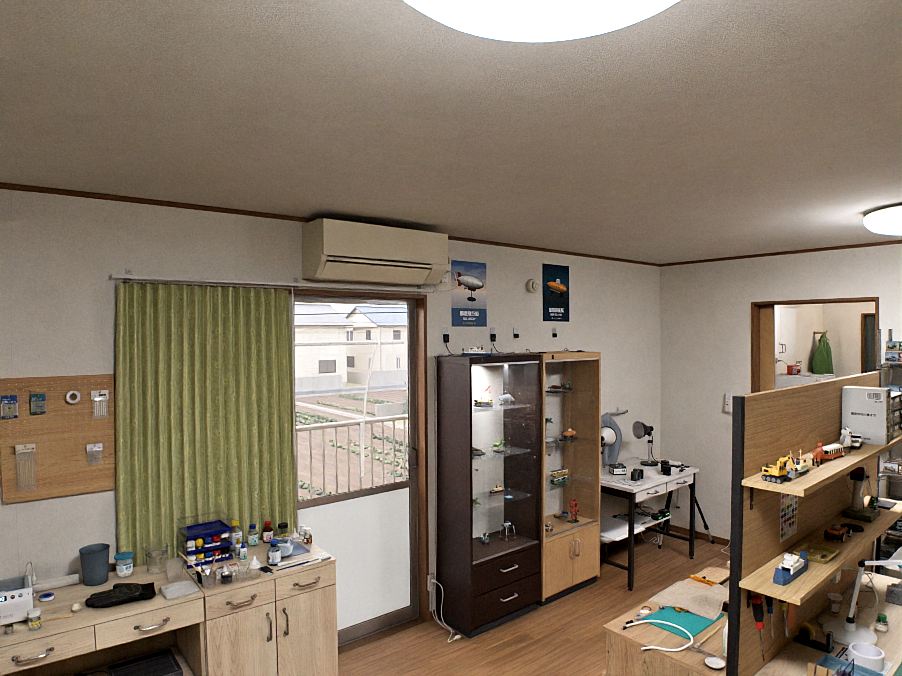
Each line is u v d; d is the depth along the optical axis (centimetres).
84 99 142.2
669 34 114.1
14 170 201.4
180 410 257.6
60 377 229.3
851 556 176.4
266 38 115.3
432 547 352.5
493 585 337.5
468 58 125.5
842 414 214.9
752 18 107.1
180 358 257.2
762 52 120.6
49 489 226.4
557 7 85.4
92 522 237.9
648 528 471.0
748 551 165.3
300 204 268.2
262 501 281.0
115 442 241.1
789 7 102.7
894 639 185.1
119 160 194.3
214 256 270.5
